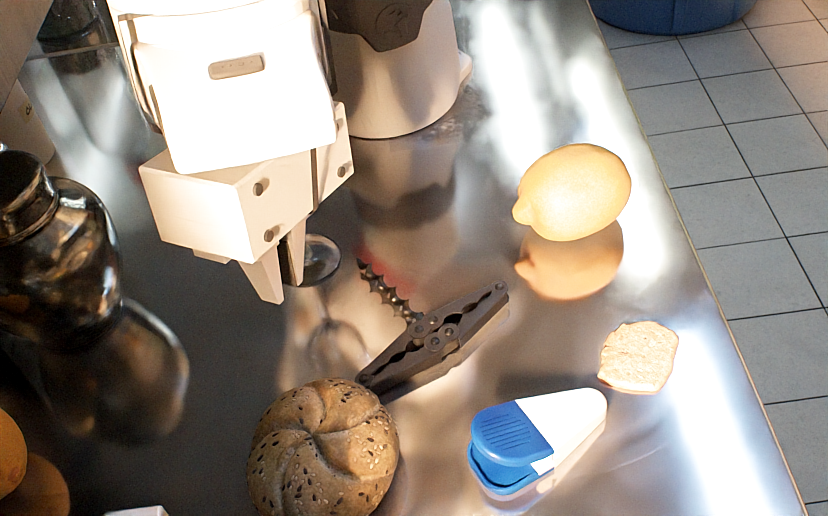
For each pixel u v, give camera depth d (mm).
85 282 583
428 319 594
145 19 319
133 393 607
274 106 300
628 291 610
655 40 2309
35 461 577
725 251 1746
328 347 611
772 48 2212
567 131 748
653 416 536
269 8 324
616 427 534
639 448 522
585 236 634
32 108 794
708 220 1813
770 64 2166
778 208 1810
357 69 739
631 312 597
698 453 514
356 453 493
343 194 730
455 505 512
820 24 2264
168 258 702
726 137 1992
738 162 1927
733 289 1674
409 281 647
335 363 600
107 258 599
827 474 1378
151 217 742
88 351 641
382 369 586
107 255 598
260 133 299
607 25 2394
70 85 917
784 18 2302
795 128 1981
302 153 387
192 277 682
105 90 900
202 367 615
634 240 645
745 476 500
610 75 797
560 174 608
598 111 761
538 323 601
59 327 597
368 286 649
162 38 322
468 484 520
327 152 406
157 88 308
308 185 397
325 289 653
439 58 768
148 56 320
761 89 2100
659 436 526
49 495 556
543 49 843
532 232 666
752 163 1918
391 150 764
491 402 560
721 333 574
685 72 2190
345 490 482
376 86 746
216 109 299
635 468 513
